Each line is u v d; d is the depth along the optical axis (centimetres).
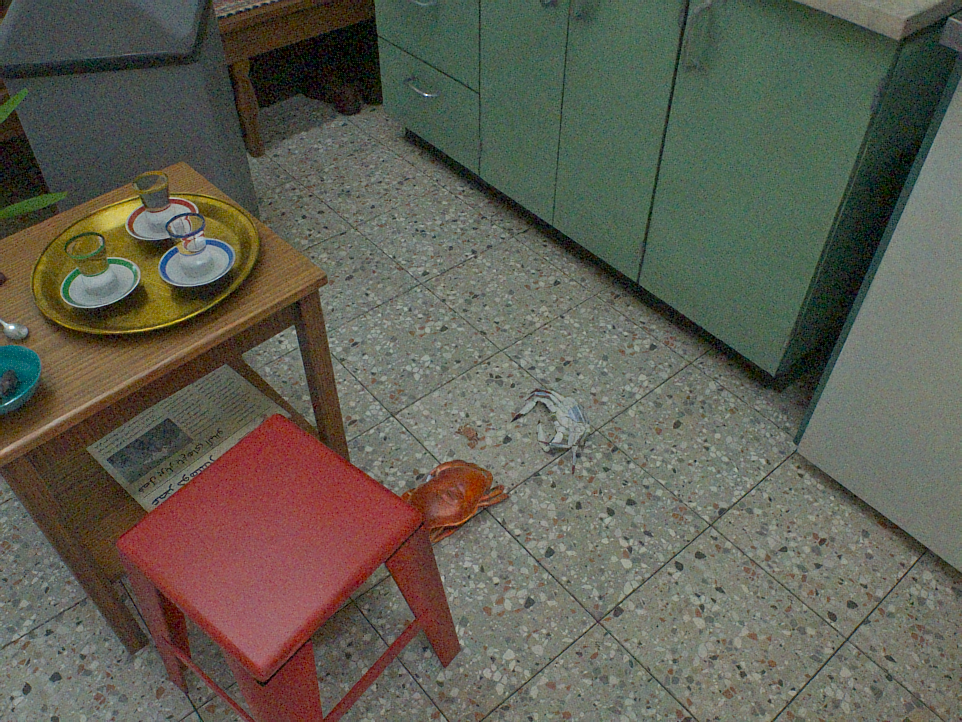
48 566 143.1
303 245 208.6
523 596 140.2
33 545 146.0
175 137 161.0
